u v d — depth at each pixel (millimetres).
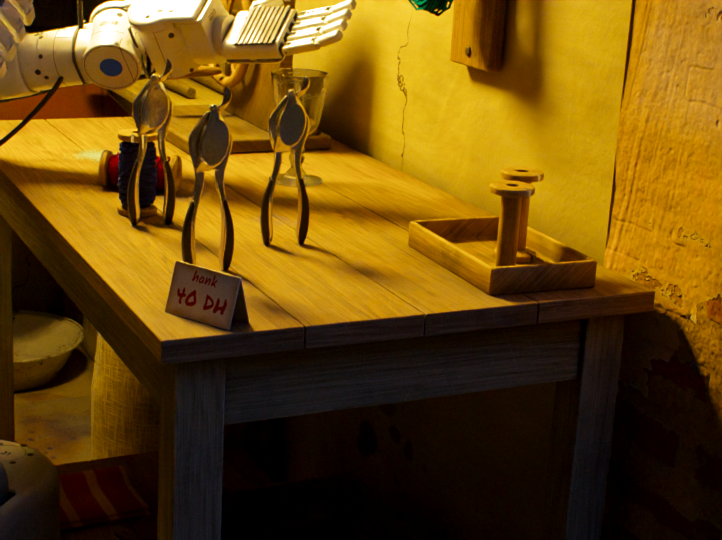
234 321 1276
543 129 1642
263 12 1737
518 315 1379
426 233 1523
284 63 2018
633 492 1539
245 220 1643
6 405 2235
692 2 1384
